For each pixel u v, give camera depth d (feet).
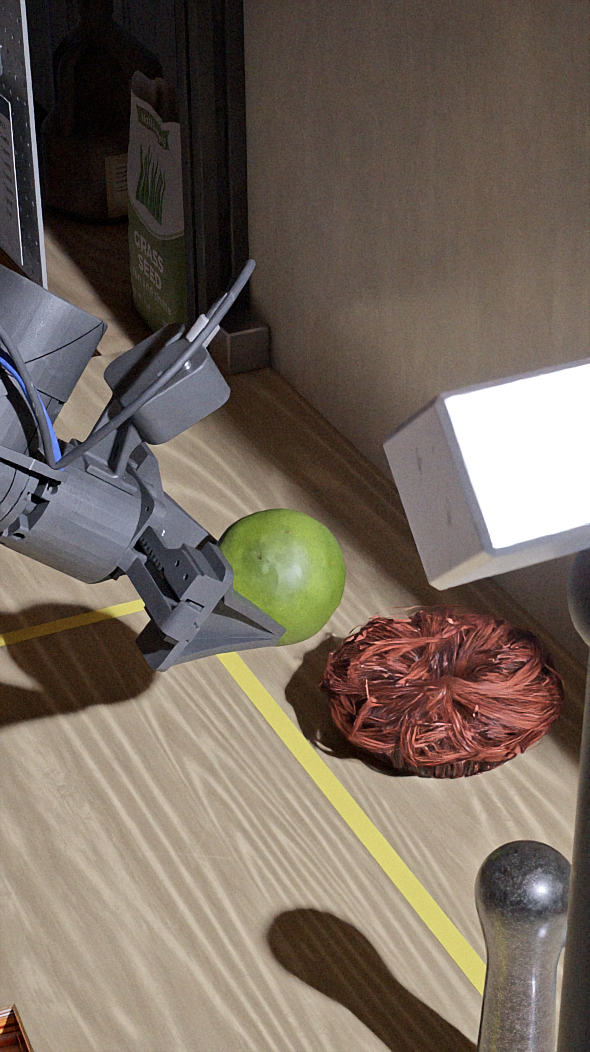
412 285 4.439
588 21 3.565
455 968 3.379
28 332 2.927
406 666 3.866
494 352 4.166
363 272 4.654
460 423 1.053
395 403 4.660
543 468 1.062
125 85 8.770
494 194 4.013
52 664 4.144
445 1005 3.306
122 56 8.758
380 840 3.661
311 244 4.886
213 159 5.087
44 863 3.613
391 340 4.601
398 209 4.416
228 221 5.213
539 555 1.103
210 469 4.836
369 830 3.685
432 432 1.066
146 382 3.062
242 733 3.939
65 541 3.077
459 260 4.212
